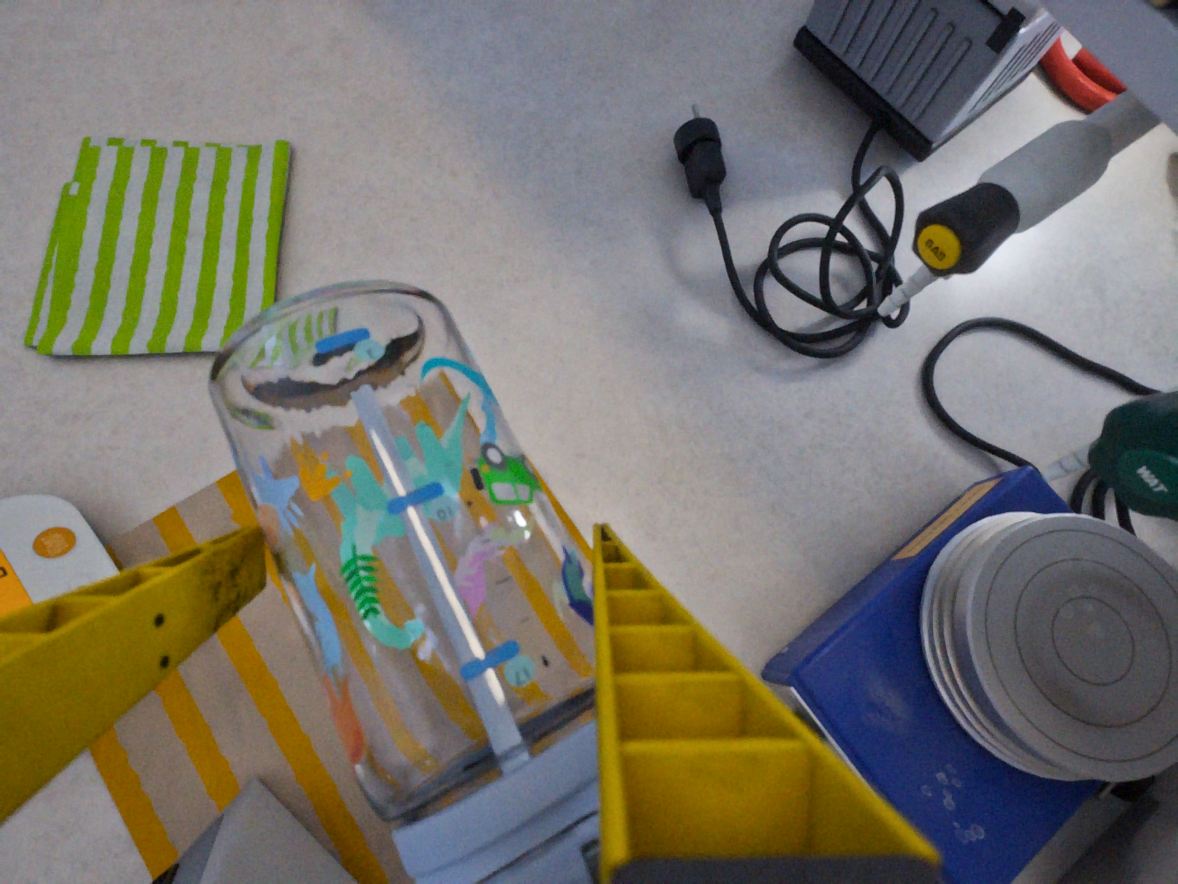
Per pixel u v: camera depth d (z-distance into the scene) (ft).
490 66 1.779
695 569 1.445
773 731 0.276
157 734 1.272
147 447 1.425
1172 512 0.679
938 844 1.131
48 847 1.211
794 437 1.550
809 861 0.193
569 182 1.697
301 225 1.602
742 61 1.853
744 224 1.703
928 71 1.585
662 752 0.247
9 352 1.459
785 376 1.592
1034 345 1.670
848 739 1.169
